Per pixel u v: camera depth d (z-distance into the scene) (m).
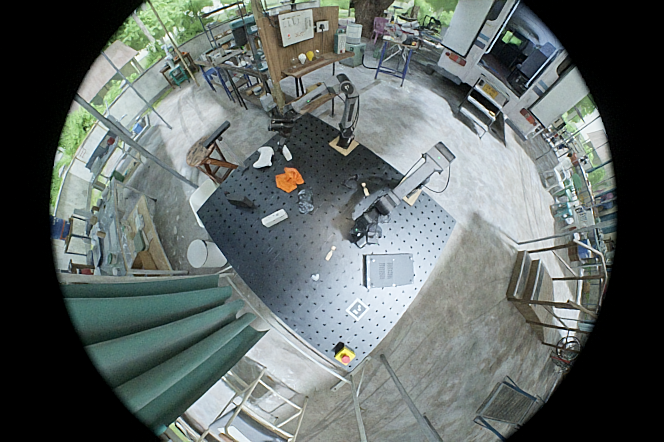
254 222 0.768
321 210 0.795
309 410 0.906
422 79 2.517
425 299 1.303
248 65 1.145
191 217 1.494
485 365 0.970
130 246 1.077
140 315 0.280
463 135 2.006
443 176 1.724
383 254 0.736
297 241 0.747
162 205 1.528
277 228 0.763
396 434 0.735
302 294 0.674
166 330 0.318
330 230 0.766
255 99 1.767
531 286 1.053
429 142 1.885
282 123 0.637
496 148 2.009
